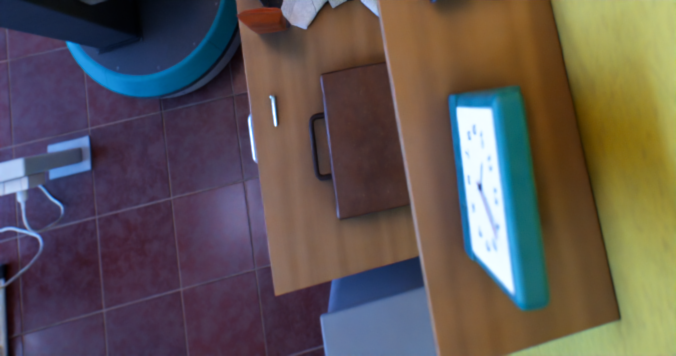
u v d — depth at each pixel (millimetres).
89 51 1413
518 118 365
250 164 1646
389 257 915
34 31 1077
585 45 483
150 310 1552
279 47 962
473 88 517
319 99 952
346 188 882
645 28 388
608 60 447
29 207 1572
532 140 514
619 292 489
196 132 1649
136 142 1629
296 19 966
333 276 903
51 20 1045
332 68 963
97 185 1598
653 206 413
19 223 1563
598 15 452
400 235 923
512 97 368
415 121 507
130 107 1645
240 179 1636
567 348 641
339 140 894
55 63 1649
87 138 1608
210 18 1455
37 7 950
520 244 351
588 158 511
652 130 399
